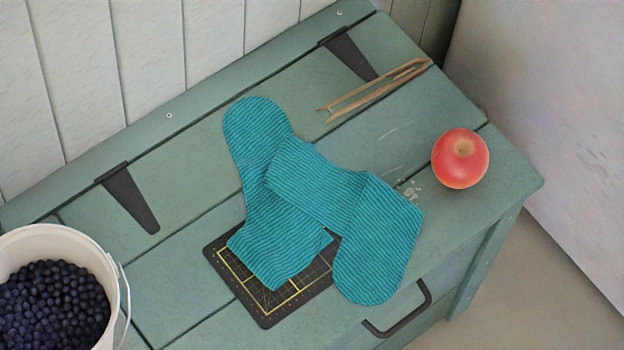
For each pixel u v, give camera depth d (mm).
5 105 1154
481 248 1517
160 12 1229
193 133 1373
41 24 1092
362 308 1271
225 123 1380
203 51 1363
